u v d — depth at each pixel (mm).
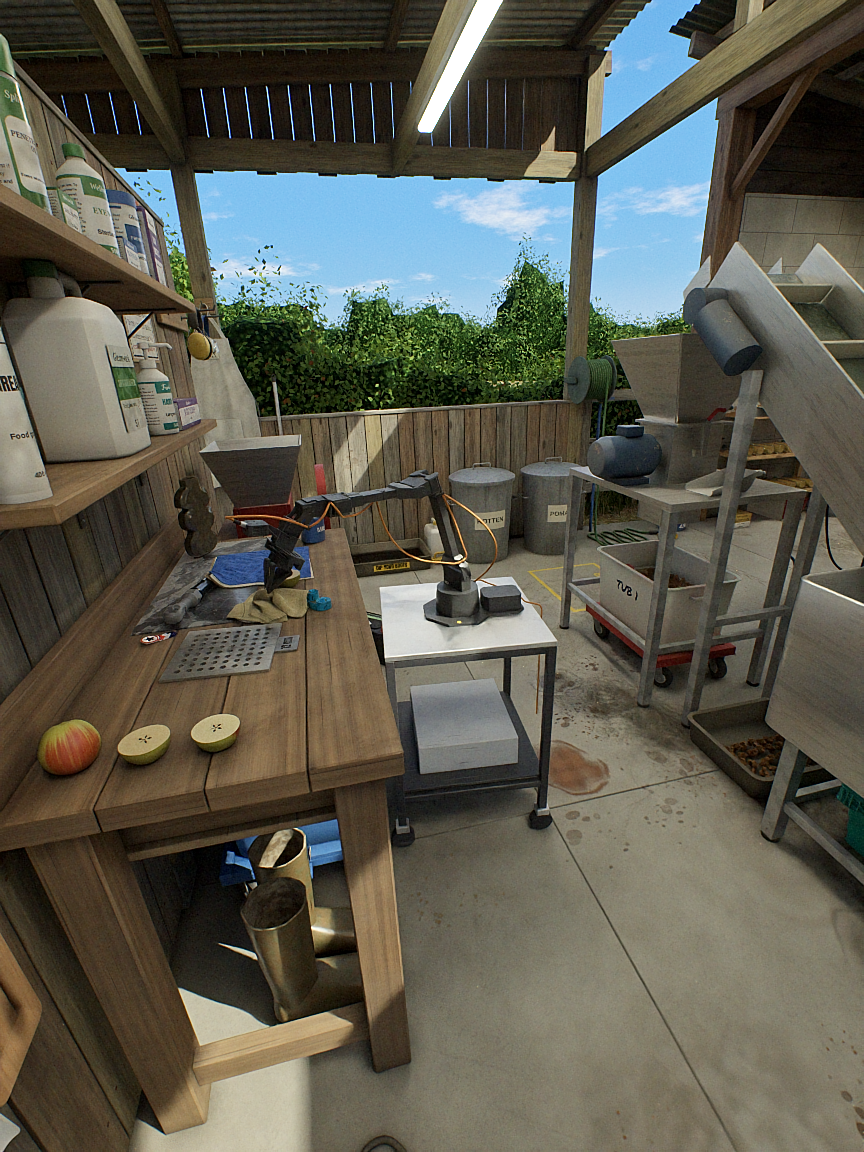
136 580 1251
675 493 1986
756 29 2123
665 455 2112
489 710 1692
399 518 4053
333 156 3138
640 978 1226
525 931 1337
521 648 1365
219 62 2872
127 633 1134
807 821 1426
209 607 1238
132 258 1012
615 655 2575
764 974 1217
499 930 1343
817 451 1418
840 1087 1018
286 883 1097
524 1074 1063
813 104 3620
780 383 1504
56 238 649
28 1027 605
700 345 1831
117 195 1032
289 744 775
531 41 3254
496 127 3340
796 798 1511
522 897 1424
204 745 738
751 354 1552
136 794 692
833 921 1323
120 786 707
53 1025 782
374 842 829
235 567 1476
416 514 4072
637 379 2143
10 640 804
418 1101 1029
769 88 3258
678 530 4366
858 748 1193
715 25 3352
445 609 1504
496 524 3720
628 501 4962
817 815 1633
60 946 831
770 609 1937
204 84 2893
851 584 1351
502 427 3972
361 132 3190
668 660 2228
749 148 3618
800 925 1318
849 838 1523
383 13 2817
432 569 3768
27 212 568
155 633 1129
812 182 3820
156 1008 858
